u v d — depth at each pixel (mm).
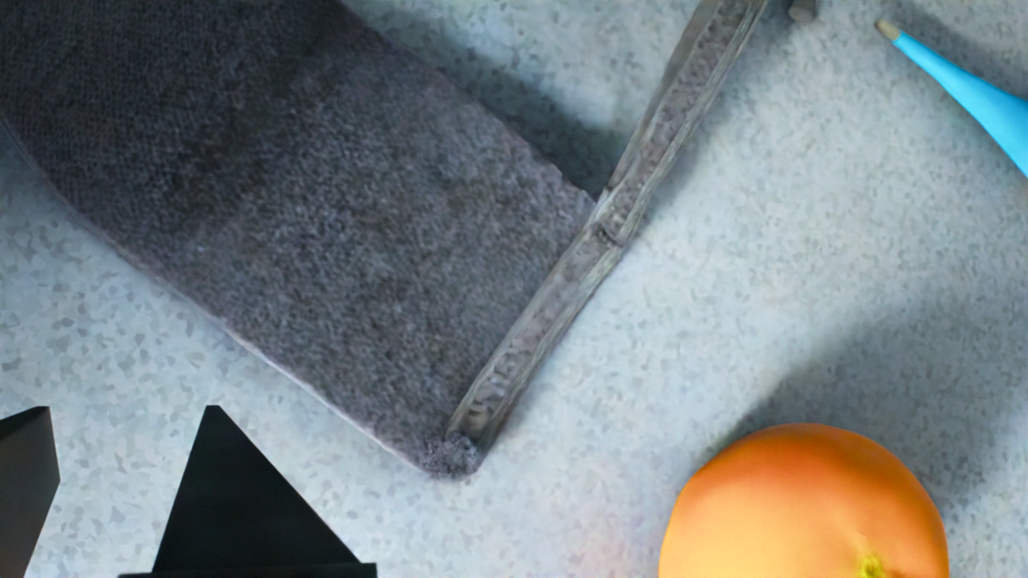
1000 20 412
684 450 355
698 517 320
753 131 375
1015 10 415
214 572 110
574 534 341
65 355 304
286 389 321
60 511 299
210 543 132
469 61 348
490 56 350
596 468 346
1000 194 403
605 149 358
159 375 311
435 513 329
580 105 357
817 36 387
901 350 383
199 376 314
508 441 338
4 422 168
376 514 324
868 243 384
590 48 360
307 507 141
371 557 323
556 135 354
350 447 324
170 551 130
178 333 313
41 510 173
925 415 384
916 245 390
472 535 332
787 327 371
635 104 363
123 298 310
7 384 298
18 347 300
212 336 316
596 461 346
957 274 394
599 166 357
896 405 380
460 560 330
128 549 303
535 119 352
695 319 361
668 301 359
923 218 392
